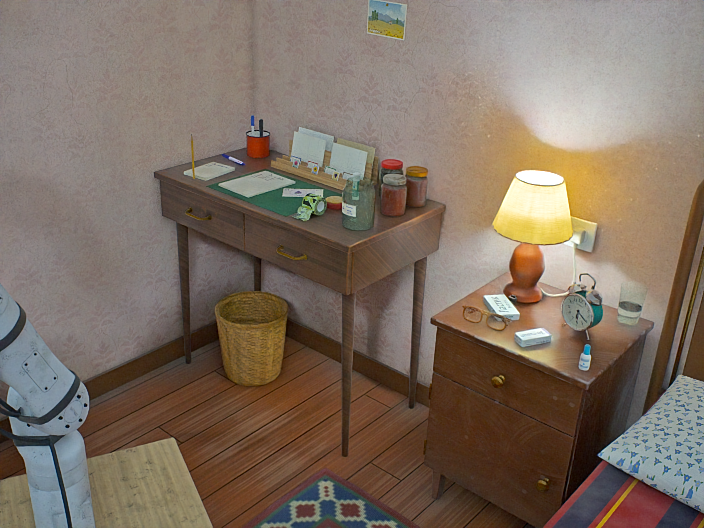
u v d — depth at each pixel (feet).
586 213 6.983
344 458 8.097
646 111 6.362
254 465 7.946
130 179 8.401
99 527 4.438
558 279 7.376
